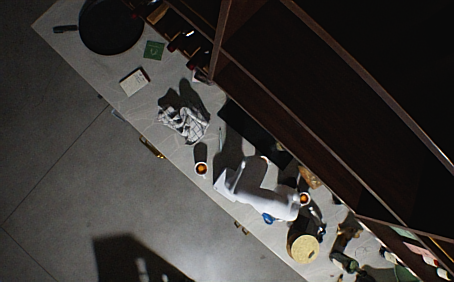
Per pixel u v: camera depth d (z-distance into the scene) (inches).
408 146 31.69
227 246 93.17
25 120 89.03
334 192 42.31
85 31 58.35
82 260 87.07
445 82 17.41
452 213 26.62
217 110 60.28
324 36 17.04
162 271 89.87
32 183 87.43
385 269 61.42
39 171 88.10
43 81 90.96
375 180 30.75
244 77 42.33
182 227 92.08
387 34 17.17
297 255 55.49
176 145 58.60
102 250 88.21
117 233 89.37
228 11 22.77
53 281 85.16
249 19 30.77
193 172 58.49
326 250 60.18
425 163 31.78
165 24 41.71
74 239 87.43
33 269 84.72
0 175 86.28
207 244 92.48
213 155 59.30
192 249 91.74
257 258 93.92
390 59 17.00
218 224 93.54
